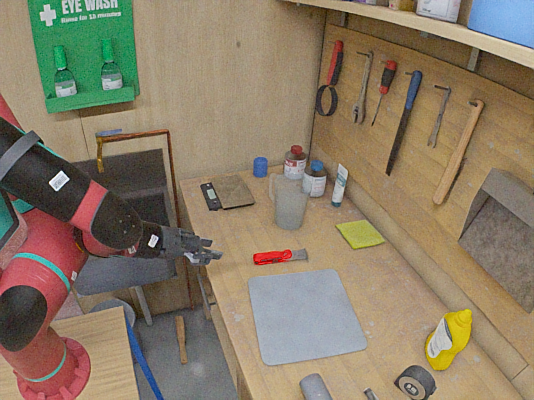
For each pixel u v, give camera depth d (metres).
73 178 0.467
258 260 1.000
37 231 0.593
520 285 0.609
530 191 0.563
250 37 1.170
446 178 0.771
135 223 0.552
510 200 0.582
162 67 1.120
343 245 1.102
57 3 0.849
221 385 1.542
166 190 1.368
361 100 1.089
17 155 0.404
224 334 1.547
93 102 1.005
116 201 0.524
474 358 0.755
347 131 1.230
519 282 0.612
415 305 0.904
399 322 0.856
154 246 0.693
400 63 0.896
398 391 0.694
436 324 0.849
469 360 0.751
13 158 0.400
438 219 0.878
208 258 0.776
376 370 0.740
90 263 1.053
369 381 0.717
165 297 1.796
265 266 1.010
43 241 0.577
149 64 1.096
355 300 0.917
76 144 1.153
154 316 1.845
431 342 0.757
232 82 1.251
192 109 1.256
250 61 1.226
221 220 1.175
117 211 0.519
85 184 0.482
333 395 0.689
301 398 0.682
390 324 0.851
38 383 0.625
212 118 1.309
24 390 0.649
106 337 0.827
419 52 0.819
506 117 0.623
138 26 1.006
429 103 0.830
